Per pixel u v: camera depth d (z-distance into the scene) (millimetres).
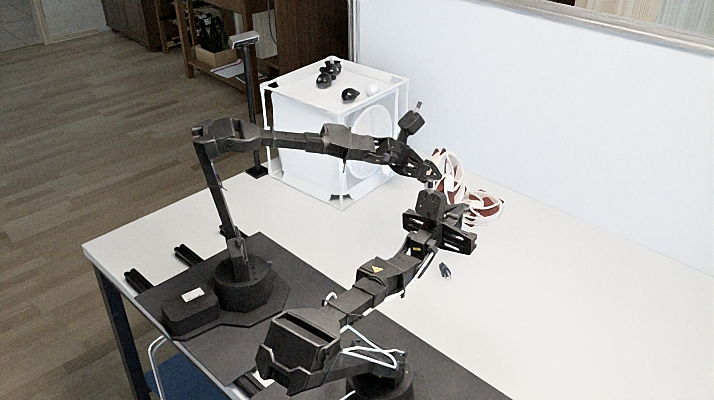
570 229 1753
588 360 1340
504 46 1749
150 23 5241
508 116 1834
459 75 1905
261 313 1408
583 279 1568
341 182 1787
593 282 1558
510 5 1650
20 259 2941
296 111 1814
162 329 1465
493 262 1630
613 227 1726
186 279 1524
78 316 2609
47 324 2569
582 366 1326
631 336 1399
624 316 1454
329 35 2985
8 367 2371
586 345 1377
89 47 5542
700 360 1336
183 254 1619
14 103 4504
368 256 1655
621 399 1251
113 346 2463
